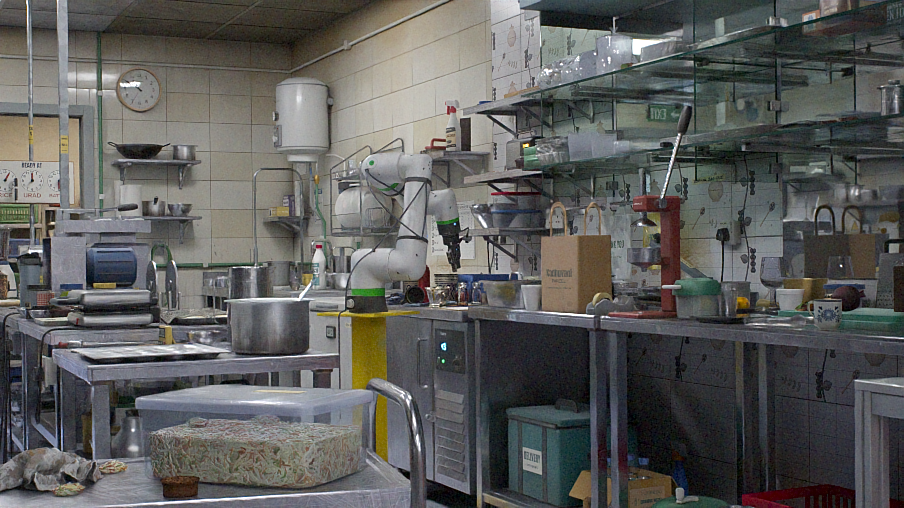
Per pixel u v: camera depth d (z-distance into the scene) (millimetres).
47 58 8081
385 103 7231
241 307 3353
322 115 7959
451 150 5969
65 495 1786
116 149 8298
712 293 3535
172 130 8461
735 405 4327
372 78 7415
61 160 5750
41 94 8086
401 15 6993
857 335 2840
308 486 1817
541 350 4908
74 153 11217
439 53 6537
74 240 4684
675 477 4366
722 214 4379
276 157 8783
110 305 3829
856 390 2061
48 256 4894
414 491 1798
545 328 4917
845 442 3837
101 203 8211
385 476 1898
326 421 3369
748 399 4174
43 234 10639
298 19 7907
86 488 1844
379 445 4838
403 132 6992
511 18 5799
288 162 8822
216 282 8447
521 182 5732
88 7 7441
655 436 4773
